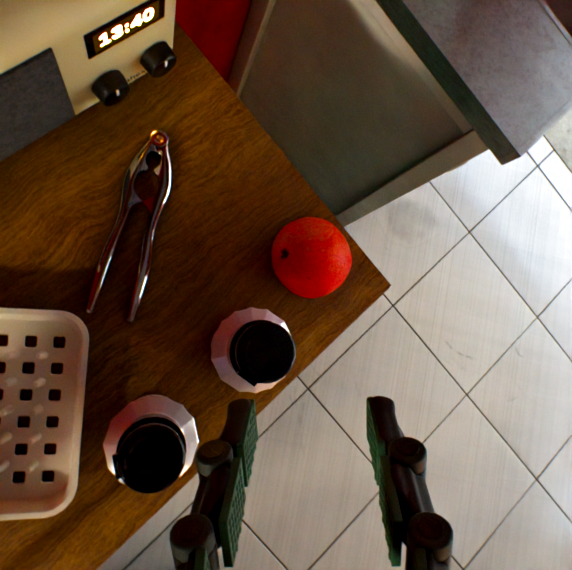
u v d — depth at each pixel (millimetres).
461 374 1501
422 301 1491
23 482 418
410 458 211
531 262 1603
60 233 447
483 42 610
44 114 394
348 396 1404
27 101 362
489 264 1562
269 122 1090
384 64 702
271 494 1323
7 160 442
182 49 492
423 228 1516
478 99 600
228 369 392
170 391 458
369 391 1421
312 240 433
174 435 333
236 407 248
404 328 1468
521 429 1536
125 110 472
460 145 673
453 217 1546
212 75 497
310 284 439
